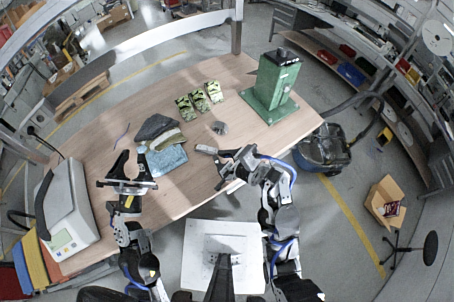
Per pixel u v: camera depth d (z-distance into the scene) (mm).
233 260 723
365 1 1578
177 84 685
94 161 533
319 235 1175
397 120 1474
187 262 732
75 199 384
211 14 522
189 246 769
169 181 500
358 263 1016
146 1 4996
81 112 1841
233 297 245
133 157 537
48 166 526
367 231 1136
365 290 871
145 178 364
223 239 776
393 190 1124
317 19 1926
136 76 2068
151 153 506
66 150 560
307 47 2048
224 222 822
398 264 895
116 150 551
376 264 971
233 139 559
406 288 538
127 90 1943
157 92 669
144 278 259
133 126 594
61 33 1472
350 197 1295
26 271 347
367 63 1923
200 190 488
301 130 572
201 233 799
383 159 1449
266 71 472
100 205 462
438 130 975
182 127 583
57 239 332
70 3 113
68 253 344
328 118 1682
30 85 1626
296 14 1601
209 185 494
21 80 1276
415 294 381
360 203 1261
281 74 431
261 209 384
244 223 818
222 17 558
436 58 884
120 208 301
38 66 1897
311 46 2077
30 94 1635
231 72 712
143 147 515
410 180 1306
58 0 88
